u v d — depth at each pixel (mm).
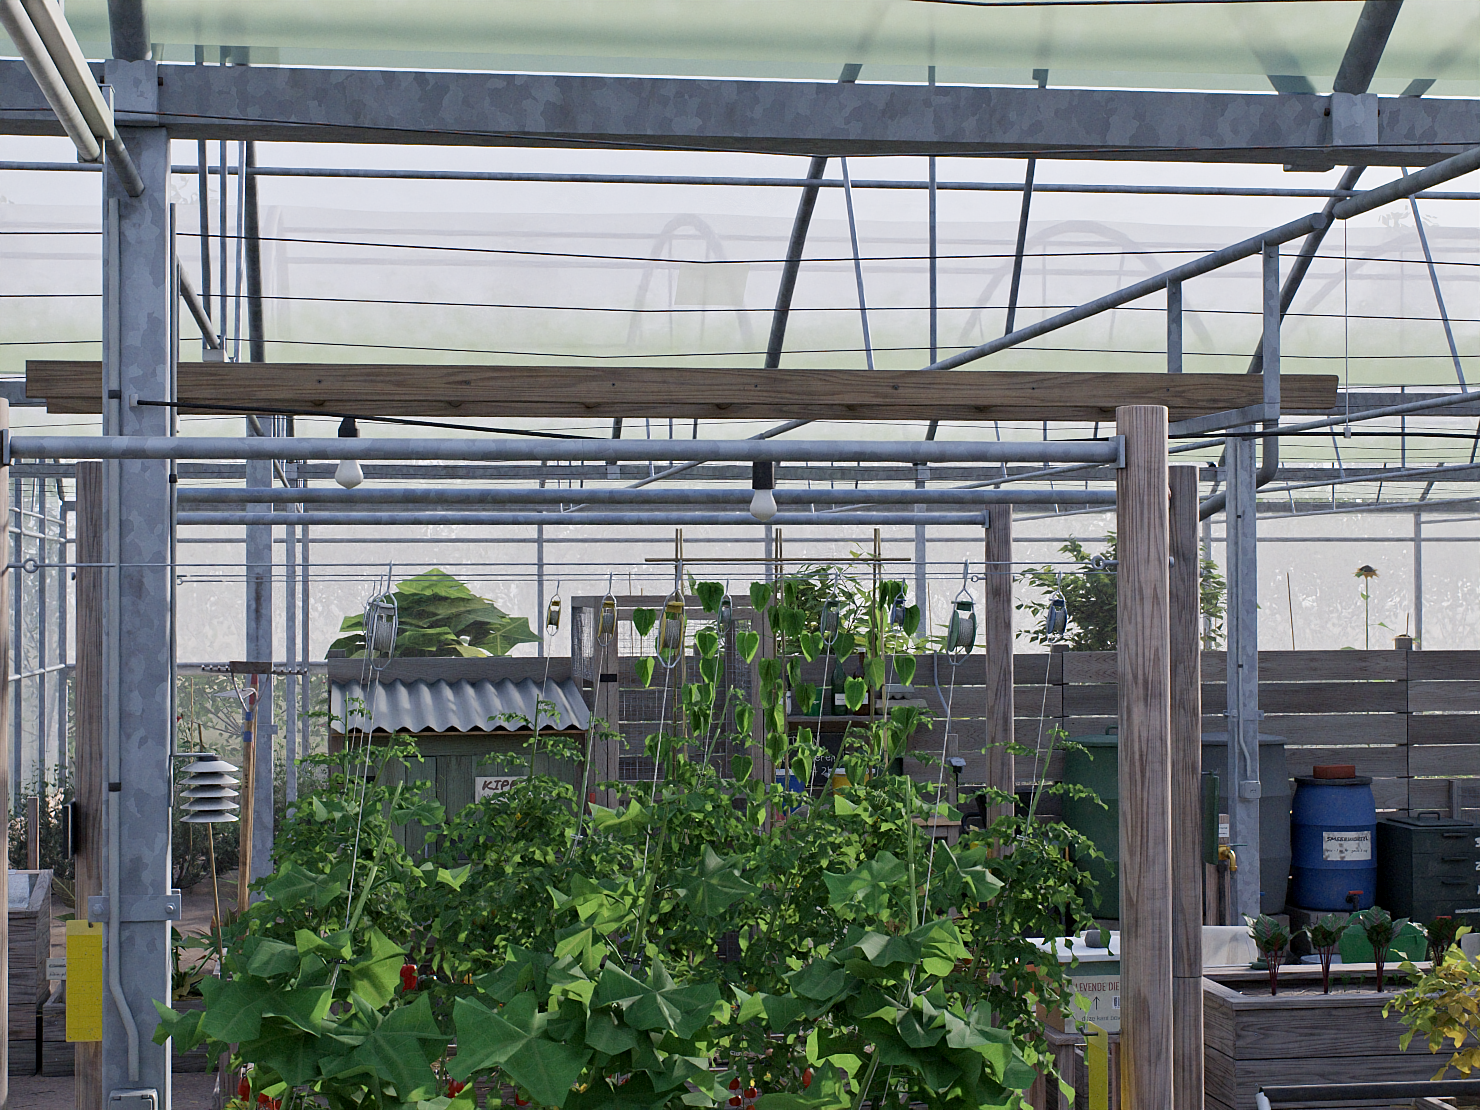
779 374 4660
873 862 3988
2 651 3667
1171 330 5233
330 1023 3640
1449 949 5824
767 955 5431
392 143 4232
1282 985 7702
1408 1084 4478
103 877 4030
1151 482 3916
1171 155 4383
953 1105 3866
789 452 3854
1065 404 4752
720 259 11409
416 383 4547
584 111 4130
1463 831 11834
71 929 5292
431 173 8968
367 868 5324
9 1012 10000
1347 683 12365
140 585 4045
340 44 4084
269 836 9959
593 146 4268
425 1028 3716
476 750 10636
